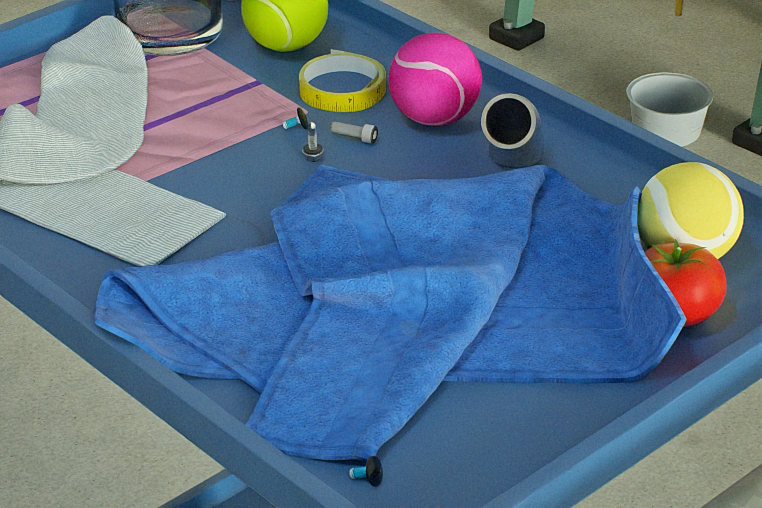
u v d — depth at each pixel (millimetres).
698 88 2906
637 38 3166
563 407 1094
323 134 1354
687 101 2929
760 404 2357
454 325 1132
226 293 1172
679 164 1195
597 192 1286
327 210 1228
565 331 1149
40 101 1390
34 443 2311
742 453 2279
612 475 1051
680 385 1075
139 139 1342
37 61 1449
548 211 1238
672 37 3168
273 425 1076
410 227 1219
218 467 2270
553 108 1359
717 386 1093
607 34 3179
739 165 2827
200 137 1351
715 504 1001
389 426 1062
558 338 1143
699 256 1141
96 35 1464
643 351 1118
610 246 1216
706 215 1168
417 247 1208
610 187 1291
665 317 1104
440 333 1129
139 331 1142
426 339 1125
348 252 1206
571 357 1127
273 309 1165
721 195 1174
